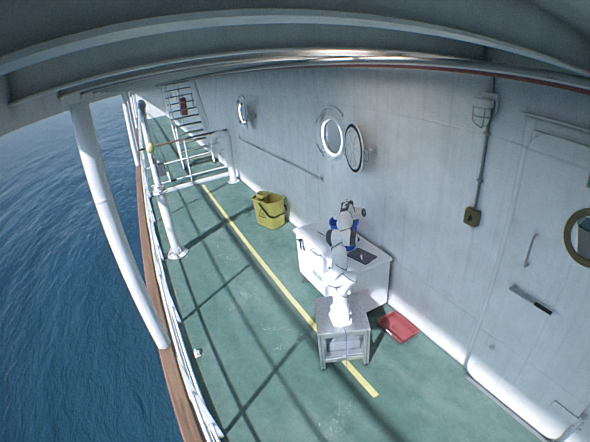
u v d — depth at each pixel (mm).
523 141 1549
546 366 1766
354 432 2079
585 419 1559
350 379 2483
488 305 2080
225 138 5928
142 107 2396
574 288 1493
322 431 2088
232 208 5325
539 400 1864
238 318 3087
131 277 1184
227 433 2040
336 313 2400
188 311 3156
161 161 3445
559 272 1554
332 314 2488
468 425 2061
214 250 4183
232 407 2234
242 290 3463
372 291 2957
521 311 1851
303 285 3534
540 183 1508
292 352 2730
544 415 1845
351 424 2135
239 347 2766
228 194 5884
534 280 1713
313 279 3370
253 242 4341
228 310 3185
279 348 2767
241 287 3508
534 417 1928
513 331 1945
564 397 1678
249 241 4367
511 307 1913
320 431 2088
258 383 2441
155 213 5304
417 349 2729
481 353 2257
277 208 4503
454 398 2275
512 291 1804
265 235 4500
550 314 1603
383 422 2141
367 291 2914
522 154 1583
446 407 2213
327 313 2514
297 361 2645
